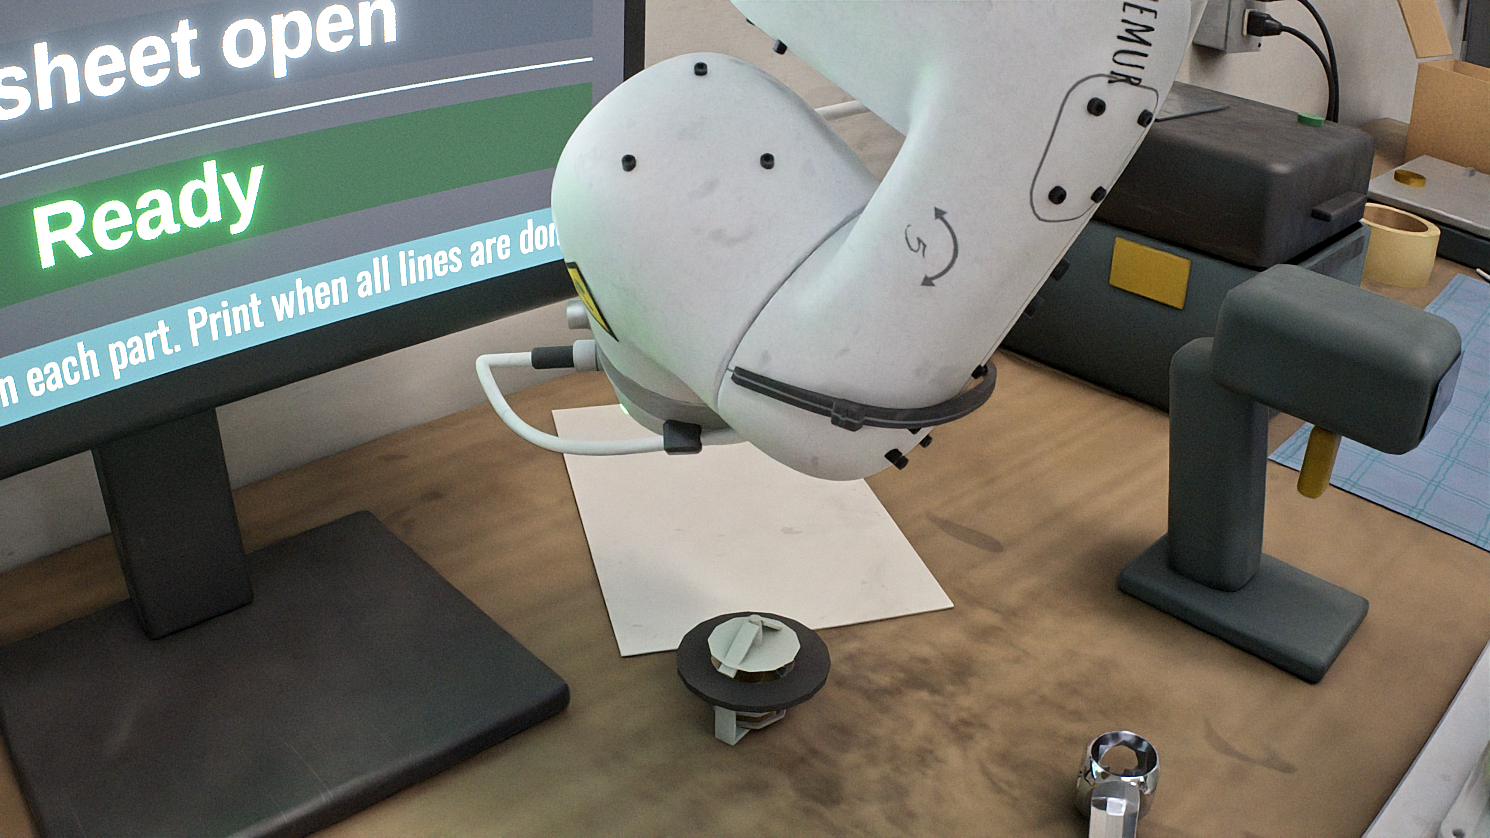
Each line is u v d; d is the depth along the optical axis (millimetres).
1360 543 526
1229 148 581
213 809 327
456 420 613
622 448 362
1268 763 386
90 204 294
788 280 275
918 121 245
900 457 294
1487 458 610
